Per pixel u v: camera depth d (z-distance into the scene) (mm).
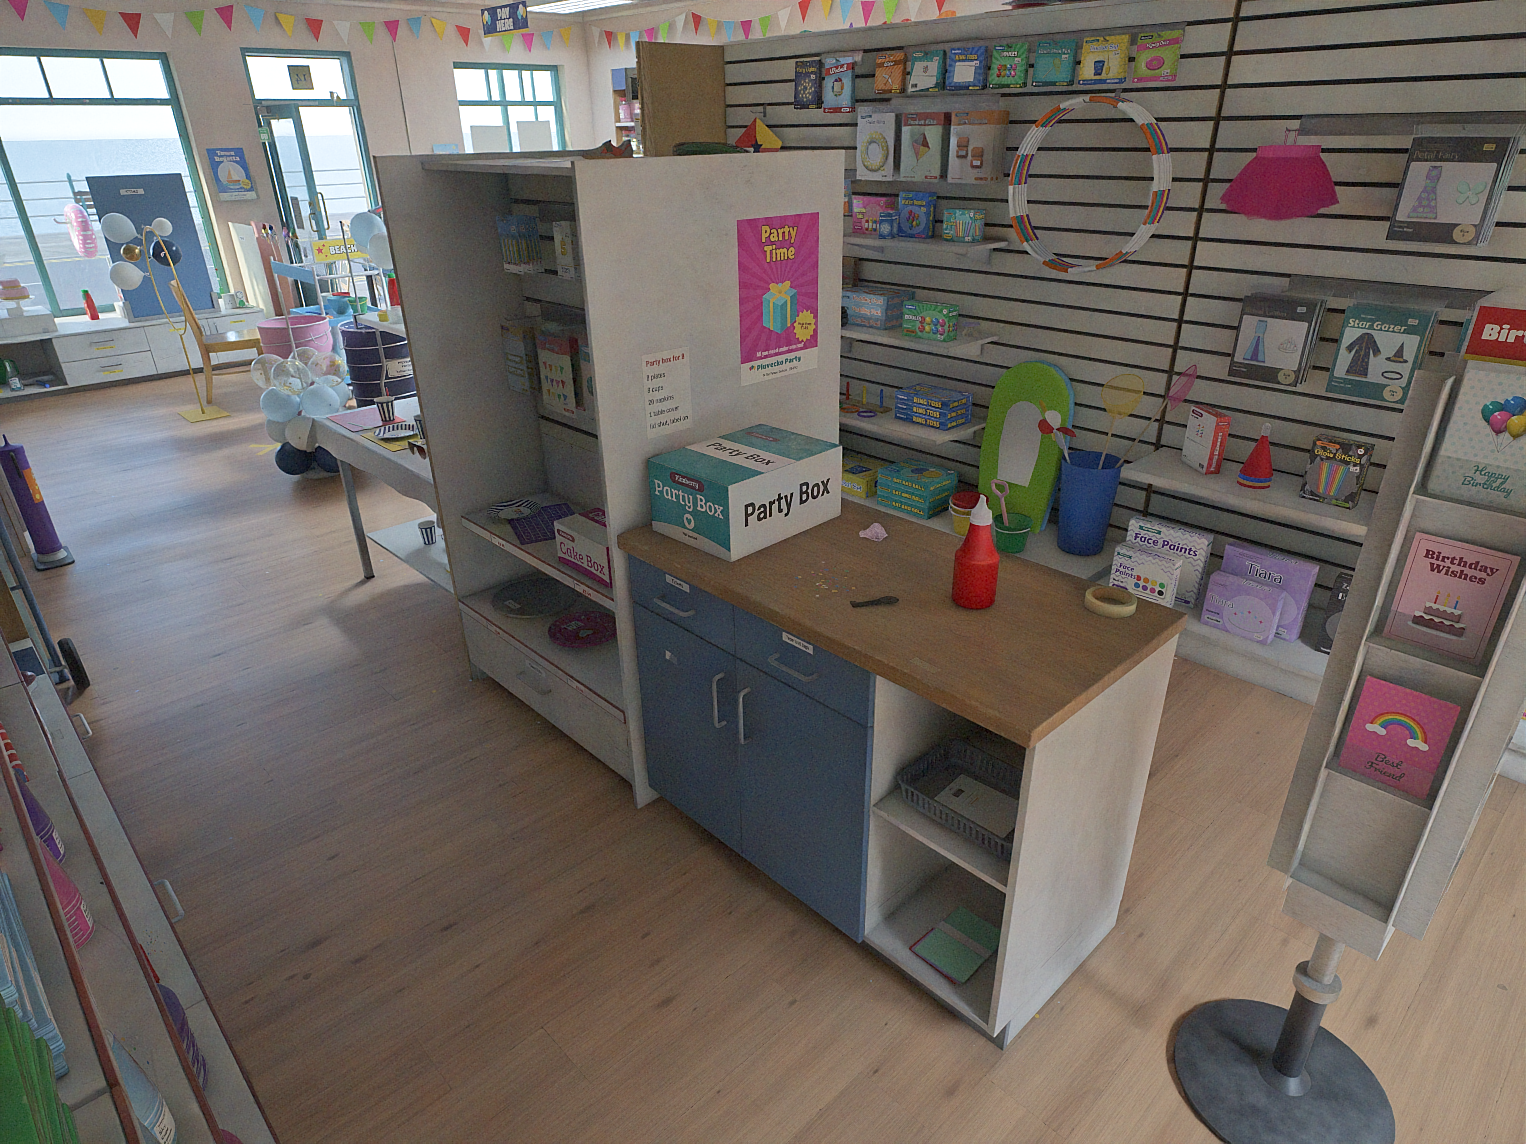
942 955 2093
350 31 8453
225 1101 1576
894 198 4216
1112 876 2169
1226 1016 2048
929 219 4075
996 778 2053
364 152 8871
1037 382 4003
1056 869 1882
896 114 4084
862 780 1960
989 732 2234
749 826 2358
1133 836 2184
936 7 6980
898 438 4792
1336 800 1567
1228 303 3427
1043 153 3752
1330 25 2943
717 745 2344
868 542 2265
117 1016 1052
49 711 2657
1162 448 3758
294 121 7702
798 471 2248
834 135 4472
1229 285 3405
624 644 2501
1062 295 3889
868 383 4820
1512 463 1226
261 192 8370
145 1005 1065
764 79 4673
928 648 1803
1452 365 1385
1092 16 3450
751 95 4769
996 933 2148
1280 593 3229
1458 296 2926
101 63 7446
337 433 3704
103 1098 662
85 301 7550
